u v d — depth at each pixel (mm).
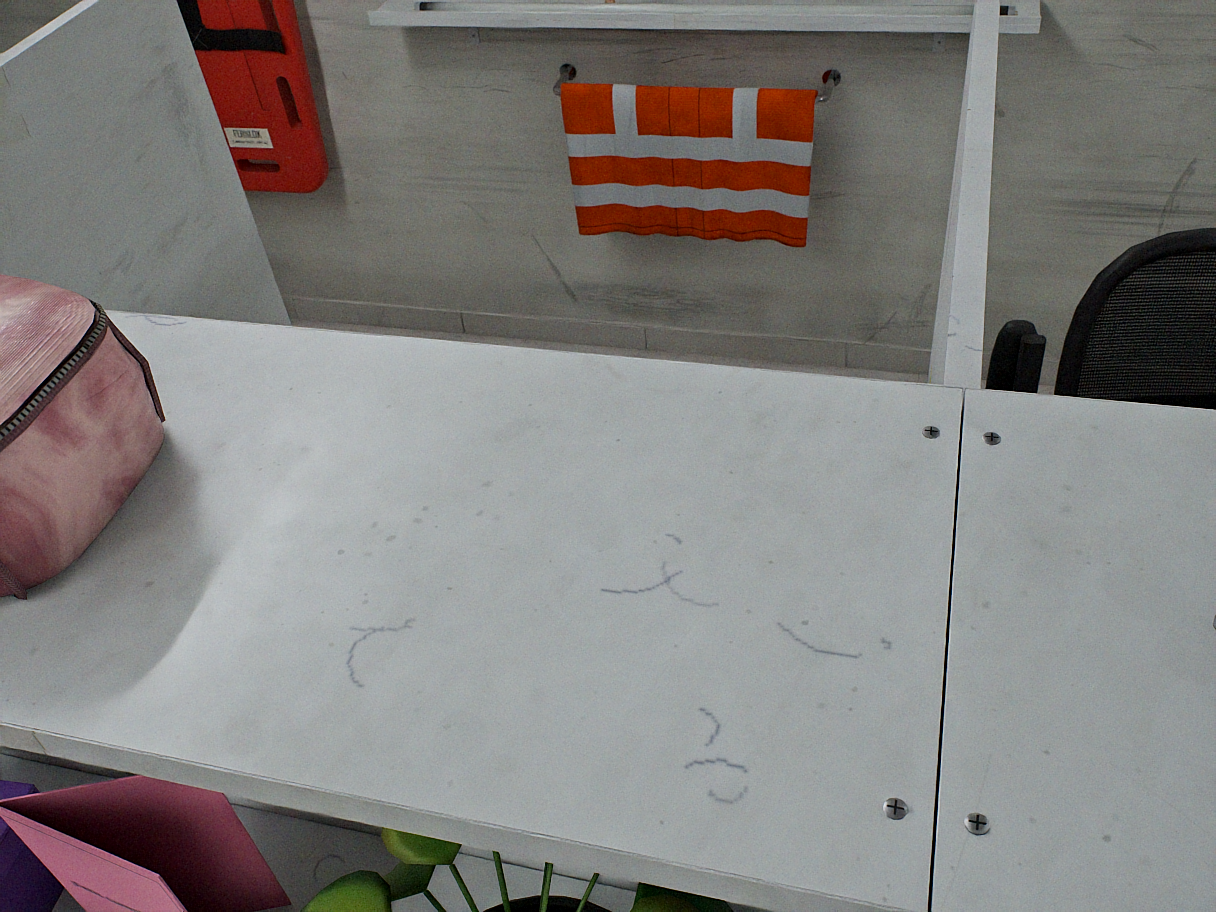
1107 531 450
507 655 434
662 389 543
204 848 596
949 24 2076
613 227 2587
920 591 437
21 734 433
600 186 2516
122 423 508
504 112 2603
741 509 479
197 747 416
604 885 638
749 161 2376
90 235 1119
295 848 674
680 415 528
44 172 1052
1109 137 2274
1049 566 440
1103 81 2203
